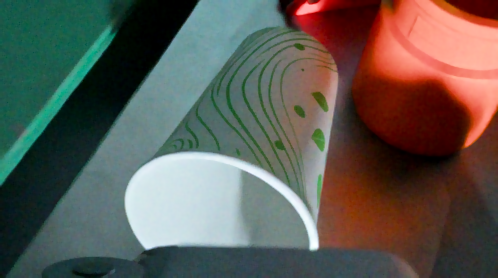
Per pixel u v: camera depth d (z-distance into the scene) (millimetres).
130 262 147
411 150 400
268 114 311
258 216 358
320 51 365
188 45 424
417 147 396
